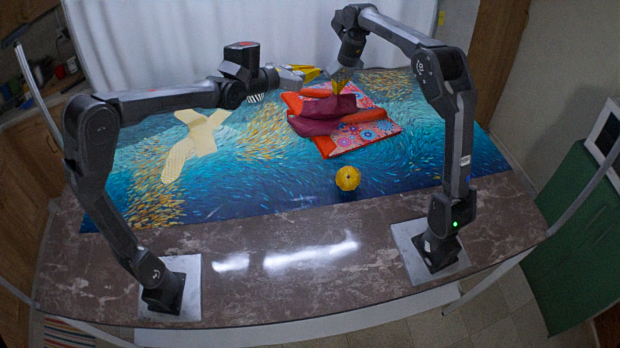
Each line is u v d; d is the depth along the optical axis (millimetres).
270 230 647
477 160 793
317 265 585
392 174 760
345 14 597
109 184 741
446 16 1126
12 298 815
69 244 582
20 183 1210
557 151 1339
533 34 1317
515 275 1297
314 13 971
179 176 763
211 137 874
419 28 1084
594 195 765
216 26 940
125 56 916
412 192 716
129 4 775
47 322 988
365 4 576
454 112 396
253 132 890
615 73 744
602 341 761
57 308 443
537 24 1250
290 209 687
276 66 640
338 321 1028
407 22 1055
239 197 712
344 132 862
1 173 990
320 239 629
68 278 511
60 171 1429
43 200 1470
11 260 938
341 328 1007
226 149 837
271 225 656
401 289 539
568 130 1218
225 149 837
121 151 845
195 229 645
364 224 654
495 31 1373
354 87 1047
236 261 590
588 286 743
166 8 837
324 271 575
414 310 1040
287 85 603
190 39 950
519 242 588
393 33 477
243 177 759
